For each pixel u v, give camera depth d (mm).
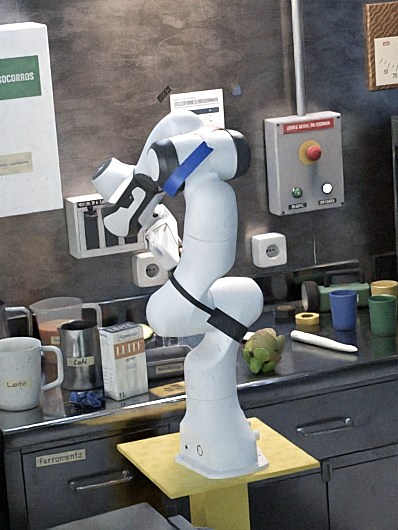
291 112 4272
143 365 3675
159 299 3274
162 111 4125
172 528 2756
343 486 3899
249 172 4259
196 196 3169
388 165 4420
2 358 3584
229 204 3173
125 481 3619
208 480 3267
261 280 4313
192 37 4117
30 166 3868
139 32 4057
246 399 3715
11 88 3810
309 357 3885
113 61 4045
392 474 3948
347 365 3808
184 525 2753
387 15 4307
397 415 3919
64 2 3964
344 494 3905
